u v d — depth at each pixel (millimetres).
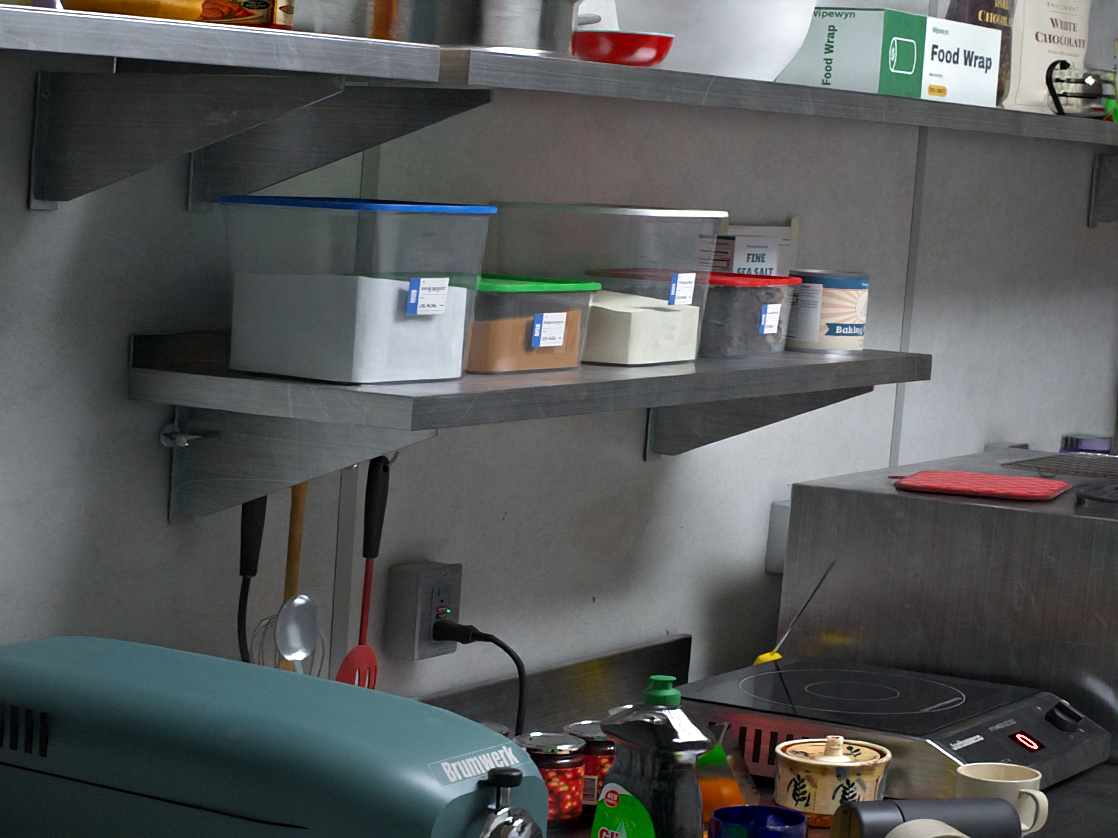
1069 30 3533
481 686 2832
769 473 3353
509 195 2779
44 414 2241
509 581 2886
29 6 1690
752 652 3387
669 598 3186
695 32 2646
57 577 2283
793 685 2910
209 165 2353
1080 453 3539
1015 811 2459
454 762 1776
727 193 3162
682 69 2679
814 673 2986
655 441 3092
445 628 2694
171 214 2340
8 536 2224
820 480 3187
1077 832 2615
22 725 1849
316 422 2315
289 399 2229
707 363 2680
